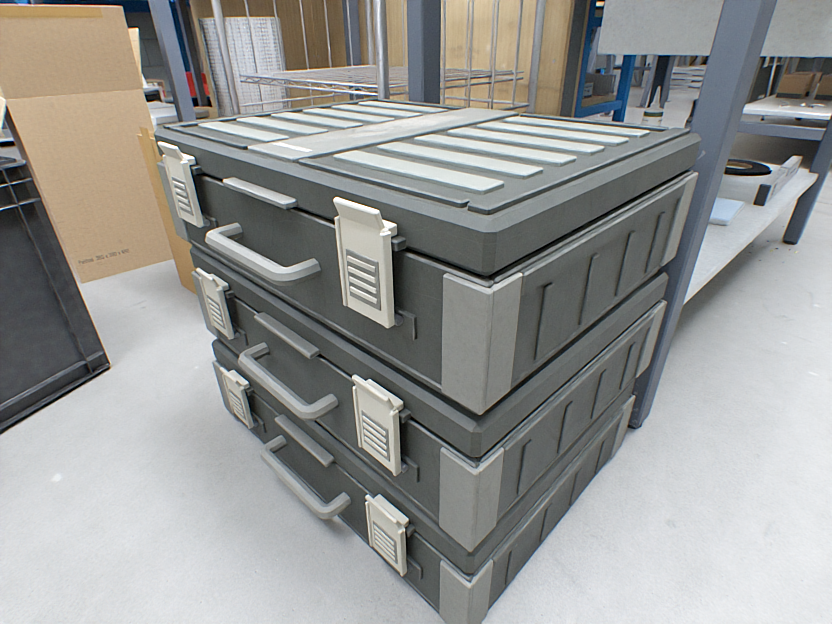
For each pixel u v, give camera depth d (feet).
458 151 1.531
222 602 1.893
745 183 4.269
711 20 3.452
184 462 2.523
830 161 4.410
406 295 1.218
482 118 2.009
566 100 4.433
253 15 7.297
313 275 1.466
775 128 7.347
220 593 1.923
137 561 2.049
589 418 1.875
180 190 1.894
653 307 1.983
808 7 3.073
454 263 1.066
